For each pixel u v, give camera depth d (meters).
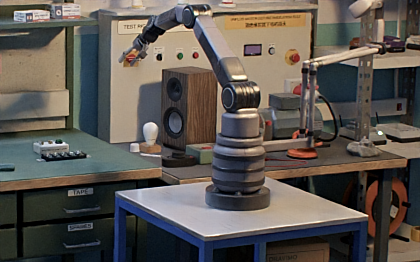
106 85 4.837
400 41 5.098
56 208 4.133
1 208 4.055
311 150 4.608
